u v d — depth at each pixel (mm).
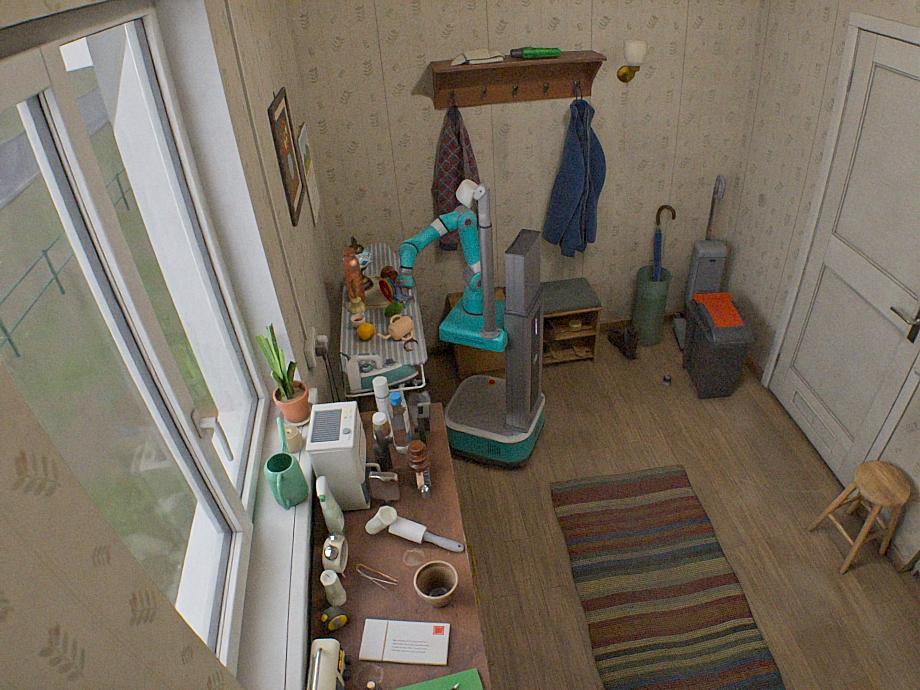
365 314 2632
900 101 1938
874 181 2180
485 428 2857
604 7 2635
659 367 3490
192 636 791
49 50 737
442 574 1501
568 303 3316
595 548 2520
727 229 3471
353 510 1761
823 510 2532
